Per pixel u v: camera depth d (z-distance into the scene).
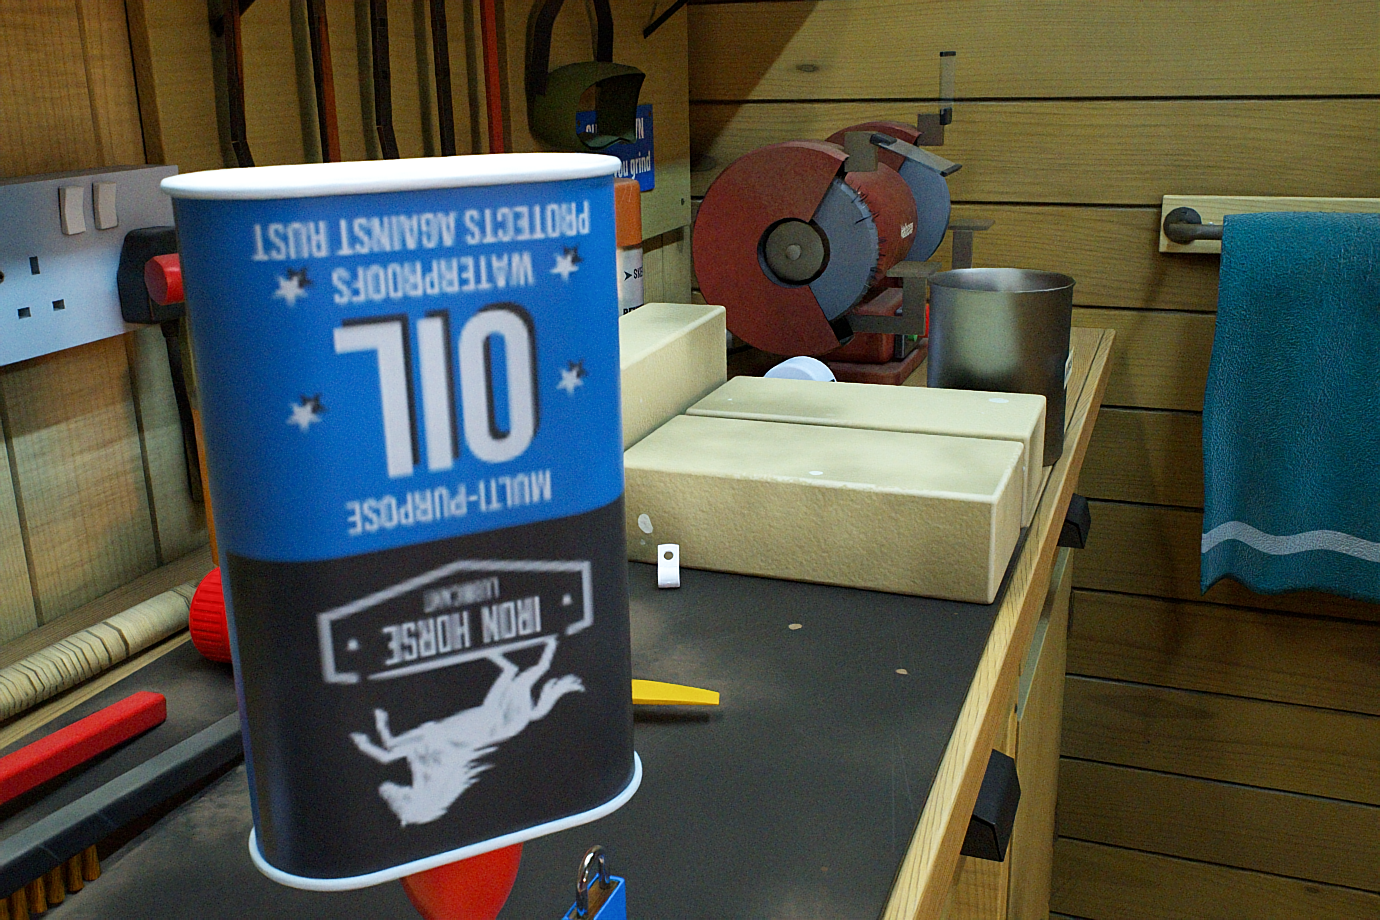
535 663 0.324
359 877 0.316
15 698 0.622
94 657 0.663
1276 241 1.318
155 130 0.777
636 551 0.802
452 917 0.344
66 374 0.746
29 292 0.668
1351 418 1.344
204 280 0.278
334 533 0.292
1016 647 0.730
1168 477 1.521
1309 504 1.378
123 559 0.798
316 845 0.313
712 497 0.773
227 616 0.309
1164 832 1.643
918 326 1.143
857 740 0.594
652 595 0.757
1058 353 0.956
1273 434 1.363
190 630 0.661
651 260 1.534
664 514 0.788
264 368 0.280
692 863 0.506
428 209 0.284
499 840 0.330
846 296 1.122
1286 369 1.341
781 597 0.751
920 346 1.309
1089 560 1.581
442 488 0.301
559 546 0.319
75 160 0.739
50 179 0.677
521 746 0.328
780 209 1.106
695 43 1.576
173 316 0.734
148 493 0.816
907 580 0.744
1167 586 1.556
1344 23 1.334
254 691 0.306
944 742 0.590
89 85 0.746
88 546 0.772
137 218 0.732
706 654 0.682
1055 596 1.286
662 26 1.463
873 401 0.915
